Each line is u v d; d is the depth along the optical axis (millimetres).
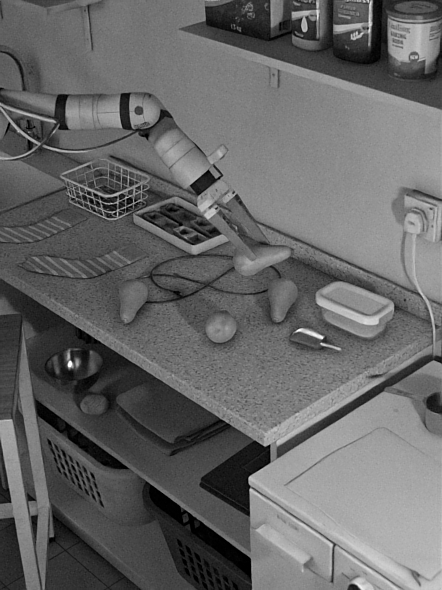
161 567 2910
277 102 2560
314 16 2177
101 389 2959
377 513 1955
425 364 2430
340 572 1939
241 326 2450
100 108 2128
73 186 3125
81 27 3049
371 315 2339
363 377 2279
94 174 3238
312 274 2637
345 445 2123
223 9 2339
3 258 2770
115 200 2998
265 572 2142
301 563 1976
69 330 3221
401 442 2121
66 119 2142
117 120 2126
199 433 2718
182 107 2839
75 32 3080
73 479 3226
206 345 2389
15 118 2213
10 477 2515
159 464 2678
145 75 2908
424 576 1814
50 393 2952
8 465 2496
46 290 2623
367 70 2110
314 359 2326
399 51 2023
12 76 3434
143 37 2853
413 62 2023
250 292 2576
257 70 2571
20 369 2839
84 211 2982
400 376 2377
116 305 2550
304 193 2608
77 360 3010
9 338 2691
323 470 2061
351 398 2278
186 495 2577
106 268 2692
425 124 2249
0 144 3464
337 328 2427
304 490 2013
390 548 1876
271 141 2627
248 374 2289
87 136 3236
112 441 2763
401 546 1880
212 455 2699
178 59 2778
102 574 3036
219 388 2250
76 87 3182
